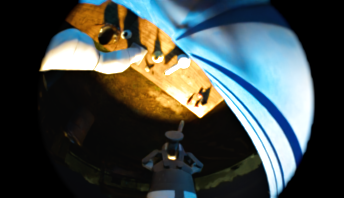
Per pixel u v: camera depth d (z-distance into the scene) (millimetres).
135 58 410
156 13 111
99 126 1744
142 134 2006
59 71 444
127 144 2353
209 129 2186
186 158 190
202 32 78
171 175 97
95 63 172
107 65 233
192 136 2296
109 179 5992
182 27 130
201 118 1857
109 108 1427
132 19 345
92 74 971
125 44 450
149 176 3429
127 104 1434
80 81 963
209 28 59
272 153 67
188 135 2244
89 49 99
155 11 102
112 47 437
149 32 432
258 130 129
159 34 451
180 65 521
